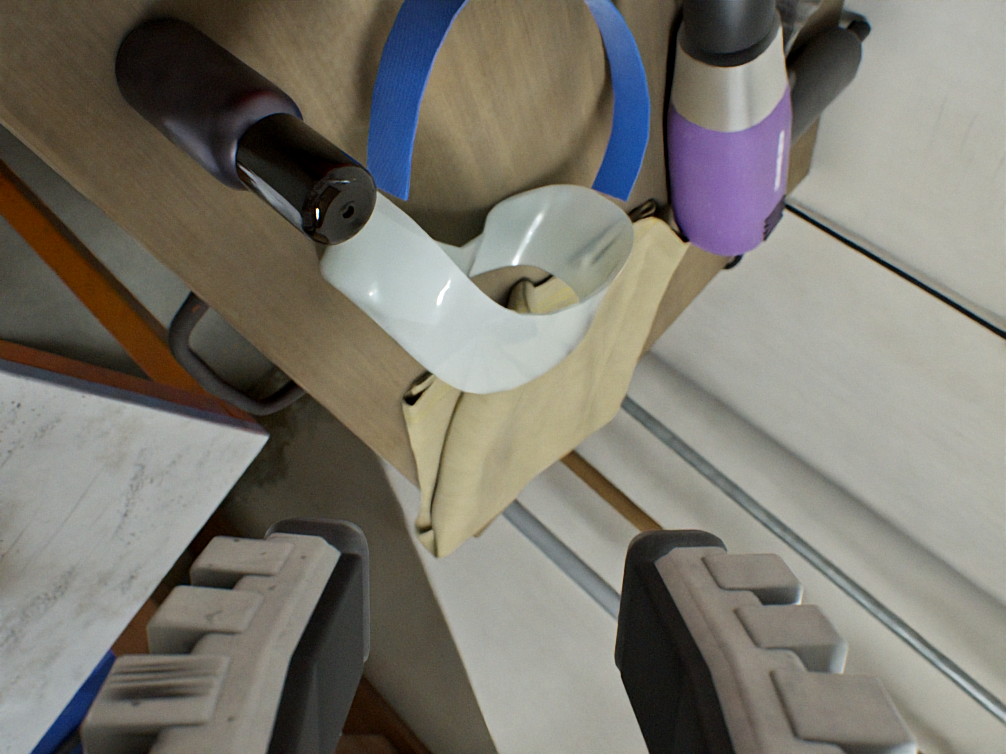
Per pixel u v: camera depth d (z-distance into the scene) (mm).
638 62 366
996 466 913
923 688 1186
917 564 1251
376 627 1395
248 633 88
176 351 449
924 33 549
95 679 1119
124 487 547
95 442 504
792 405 1197
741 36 380
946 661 1083
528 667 1315
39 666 594
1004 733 1144
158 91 213
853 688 84
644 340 618
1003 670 1173
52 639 587
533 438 608
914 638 1094
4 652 558
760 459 1365
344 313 365
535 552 1386
